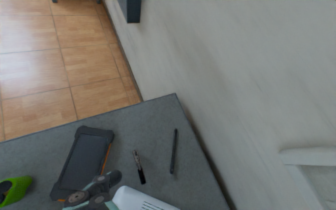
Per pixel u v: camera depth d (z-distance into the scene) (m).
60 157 0.292
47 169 0.279
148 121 0.379
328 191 0.181
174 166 0.354
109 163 0.314
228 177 0.387
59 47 1.155
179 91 0.502
